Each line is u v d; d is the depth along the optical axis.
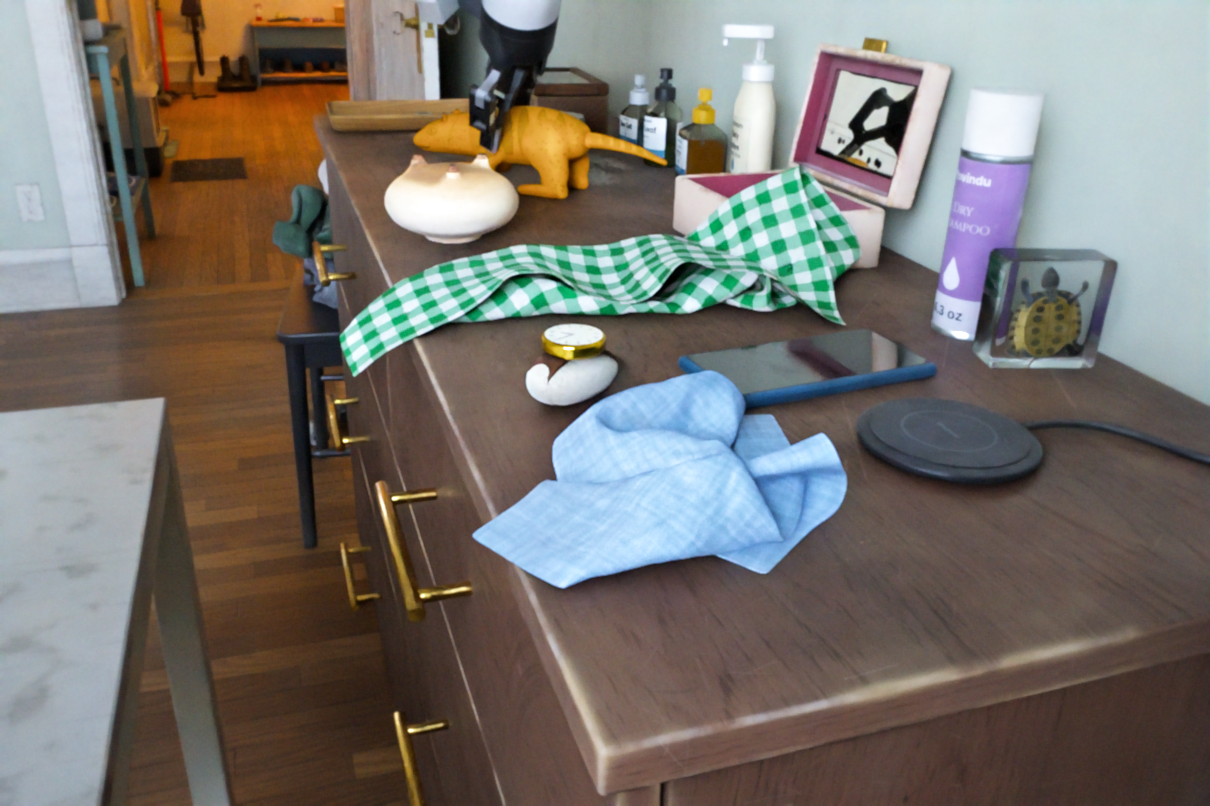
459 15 2.777
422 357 0.673
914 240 0.942
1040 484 0.533
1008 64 0.800
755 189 0.841
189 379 2.761
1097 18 0.711
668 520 0.446
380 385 1.102
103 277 3.239
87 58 3.149
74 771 0.438
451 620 0.765
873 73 0.913
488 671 0.628
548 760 0.489
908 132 0.845
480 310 0.723
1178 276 0.671
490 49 0.984
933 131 0.898
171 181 4.893
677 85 1.422
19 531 0.610
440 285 0.752
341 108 1.533
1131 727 0.466
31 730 0.459
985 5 0.817
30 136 3.035
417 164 0.917
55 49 2.948
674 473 0.458
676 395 0.548
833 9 1.027
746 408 0.605
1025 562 0.464
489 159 1.104
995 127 0.667
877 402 0.624
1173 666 0.457
